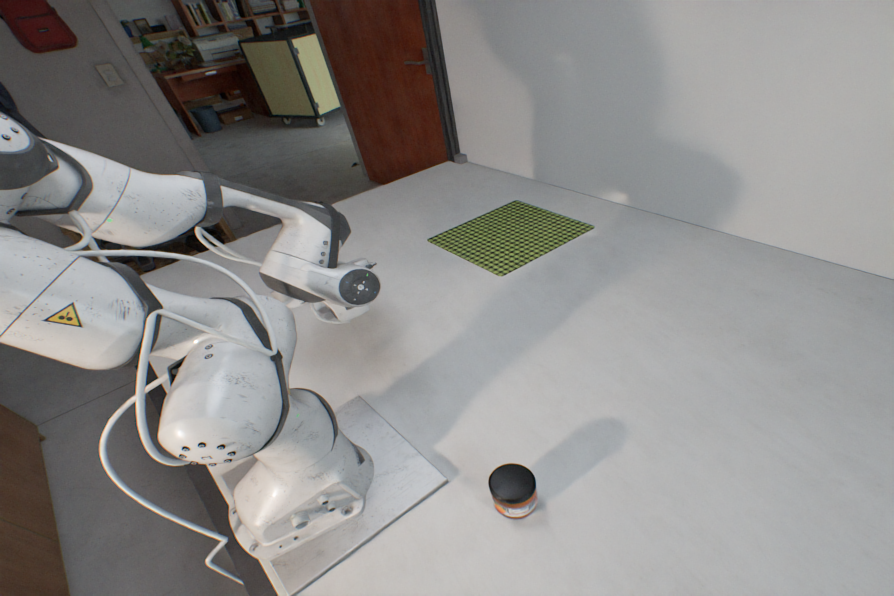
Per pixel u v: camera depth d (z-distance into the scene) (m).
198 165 2.861
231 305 0.534
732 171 1.137
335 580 0.644
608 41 1.167
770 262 1.123
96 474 1.664
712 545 0.628
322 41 3.013
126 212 0.541
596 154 1.401
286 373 0.539
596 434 0.788
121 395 1.982
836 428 0.749
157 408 0.953
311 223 0.720
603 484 0.715
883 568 0.585
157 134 2.661
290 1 6.639
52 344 0.412
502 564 0.638
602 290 1.105
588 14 1.163
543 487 0.721
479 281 1.191
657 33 1.073
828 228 1.057
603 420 0.809
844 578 0.581
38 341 0.407
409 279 1.234
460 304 1.121
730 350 0.908
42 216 0.508
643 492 0.698
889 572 0.581
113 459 1.710
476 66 1.541
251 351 0.508
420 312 1.113
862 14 0.812
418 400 0.891
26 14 2.039
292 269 0.714
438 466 0.771
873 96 0.866
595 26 1.169
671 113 1.161
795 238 1.124
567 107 1.376
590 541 0.650
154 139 2.664
